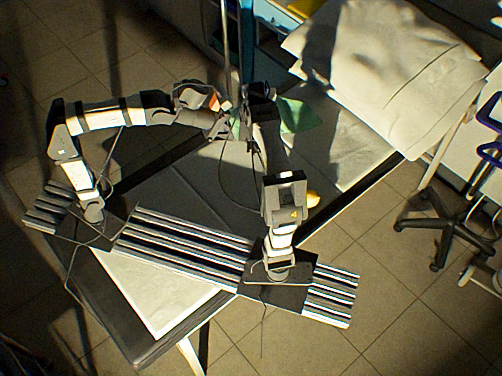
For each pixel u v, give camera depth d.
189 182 1.559
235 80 2.940
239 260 1.349
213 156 1.623
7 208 2.397
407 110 1.481
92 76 2.968
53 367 1.915
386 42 1.527
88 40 3.176
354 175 1.572
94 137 2.672
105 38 3.187
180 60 3.052
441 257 2.112
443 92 1.501
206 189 1.542
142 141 2.653
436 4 1.909
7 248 2.264
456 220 2.159
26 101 2.842
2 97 2.864
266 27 2.294
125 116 1.087
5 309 2.088
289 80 1.843
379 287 2.138
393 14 1.557
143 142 2.648
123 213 1.436
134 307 1.311
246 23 2.328
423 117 1.497
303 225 1.463
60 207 1.466
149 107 1.088
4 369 1.521
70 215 1.433
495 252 2.141
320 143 1.654
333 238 2.286
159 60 3.053
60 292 2.133
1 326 2.044
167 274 1.368
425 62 1.480
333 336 2.011
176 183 1.557
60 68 3.014
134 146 2.632
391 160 1.616
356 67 1.525
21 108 2.808
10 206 2.404
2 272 2.192
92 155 2.596
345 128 1.691
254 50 2.364
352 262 2.211
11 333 2.026
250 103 1.132
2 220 2.356
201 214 1.486
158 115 1.103
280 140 1.015
